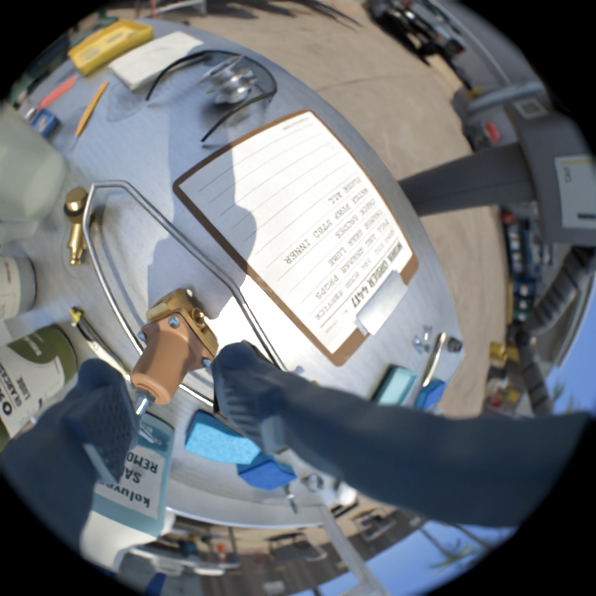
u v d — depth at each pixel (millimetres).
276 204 203
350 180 227
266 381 54
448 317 346
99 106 105
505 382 2602
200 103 161
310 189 213
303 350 237
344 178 224
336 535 204
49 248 122
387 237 254
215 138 177
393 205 260
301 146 203
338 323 242
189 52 118
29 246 103
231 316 207
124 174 150
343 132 223
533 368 190
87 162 126
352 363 264
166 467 127
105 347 159
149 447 133
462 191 310
